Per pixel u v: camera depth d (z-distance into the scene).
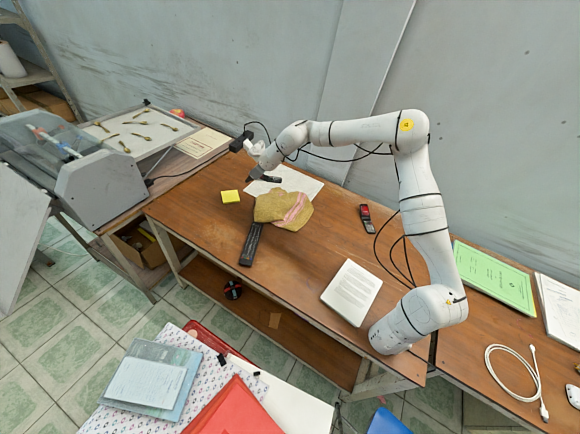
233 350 0.883
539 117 0.767
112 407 0.735
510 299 0.878
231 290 1.263
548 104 0.739
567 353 0.792
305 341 1.193
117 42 1.538
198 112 1.554
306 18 0.926
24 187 0.810
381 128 0.559
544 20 0.648
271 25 1.005
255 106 1.298
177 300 1.463
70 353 1.217
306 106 1.148
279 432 0.716
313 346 1.182
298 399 0.808
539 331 0.833
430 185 0.541
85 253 1.595
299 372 1.287
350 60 0.903
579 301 0.921
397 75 0.889
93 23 1.543
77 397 1.108
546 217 0.926
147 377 0.750
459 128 0.892
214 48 1.209
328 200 1.162
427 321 0.506
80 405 1.091
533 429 0.668
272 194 1.061
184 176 1.177
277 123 1.293
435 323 0.493
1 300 0.826
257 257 0.891
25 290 1.392
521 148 0.837
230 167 1.240
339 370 1.126
